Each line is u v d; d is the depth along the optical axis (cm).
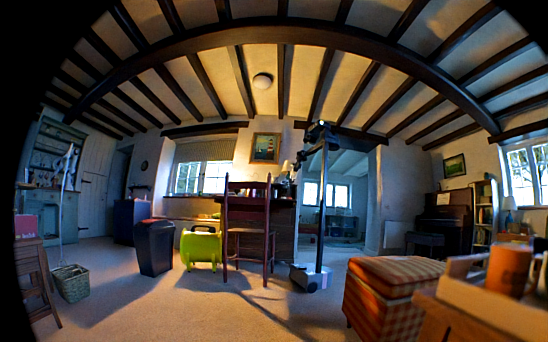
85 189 118.0
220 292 106.9
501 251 12.0
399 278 47.3
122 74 45.3
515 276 9.2
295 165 158.5
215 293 103.7
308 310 97.2
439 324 19.7
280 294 118.1
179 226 210.1
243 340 61.7
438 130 192.2
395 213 258.0
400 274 50.3
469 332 11.8
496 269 12.6
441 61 70.4
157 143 200.0
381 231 255.5
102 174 159.4
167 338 46.4
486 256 22.6
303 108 208.6
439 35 42.4
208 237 143.0
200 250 135.5
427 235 181.9
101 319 30.3
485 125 106.8
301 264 151.0
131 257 127.6
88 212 132.8
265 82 142.8
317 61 116.7
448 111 139.2
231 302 95.7
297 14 58.0
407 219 261.8
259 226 185.6
